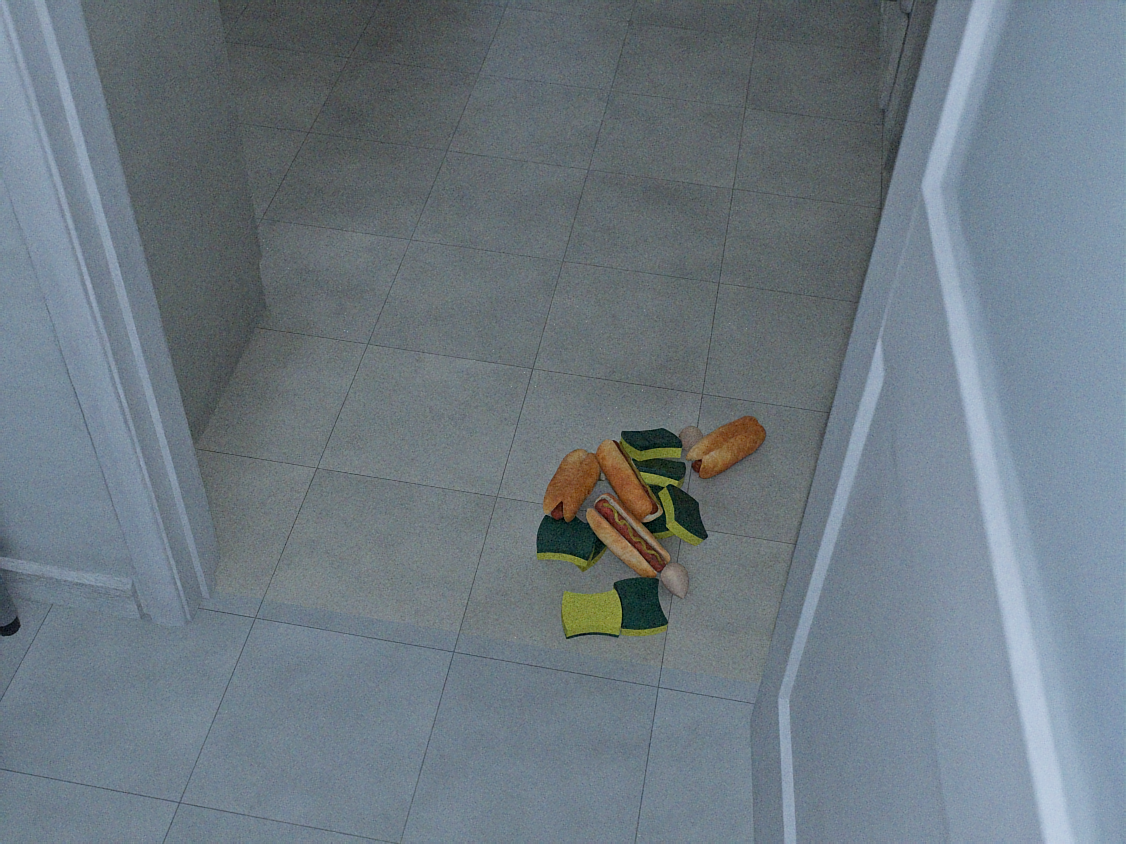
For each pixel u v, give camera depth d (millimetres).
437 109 2917
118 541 1859
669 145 2851
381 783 1806
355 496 2153
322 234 2609
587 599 1993
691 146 2850
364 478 2180
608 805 1794
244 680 1911
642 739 1865
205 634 1962
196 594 1978
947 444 937
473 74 3018
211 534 2003
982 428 888
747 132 2893
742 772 1834
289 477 2176
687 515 2073
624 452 2121
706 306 2497
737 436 2205
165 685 1901
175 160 1959
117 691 1892
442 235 2618
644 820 1781
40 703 1875
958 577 884
